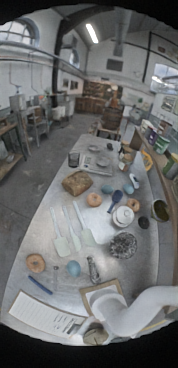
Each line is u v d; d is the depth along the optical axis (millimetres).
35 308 121
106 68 4679
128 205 537
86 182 564
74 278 277
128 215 424
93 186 633
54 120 3265
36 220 441
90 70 5040
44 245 364
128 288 235
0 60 562
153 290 88
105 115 1996
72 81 4258
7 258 761
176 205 275
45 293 201
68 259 337
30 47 804
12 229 1061
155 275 260
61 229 431
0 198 1338
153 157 483
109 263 334
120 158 834
